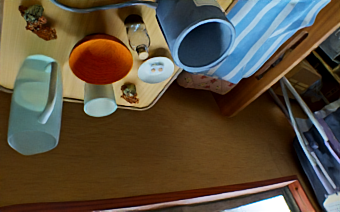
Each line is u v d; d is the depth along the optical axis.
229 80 1.014
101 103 0.526
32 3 0.348
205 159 1.032
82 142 0.756
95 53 0.454
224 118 1.359
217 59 0.378
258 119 1.602
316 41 0.916
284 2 0.773
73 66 0.422
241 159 1.182
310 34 0.941
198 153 1.032
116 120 0.897
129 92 0.555
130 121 0.933
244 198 1.134
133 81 0.562
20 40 0.392
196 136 1.104
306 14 0.854
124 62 0.464
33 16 0.344
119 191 0.715
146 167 0.830
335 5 0.868
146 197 0.733
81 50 0.429
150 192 0.773
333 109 1.475
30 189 0.575
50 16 0.376
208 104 1.365
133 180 0.768
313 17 0.865
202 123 1.202
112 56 0.467
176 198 0.792
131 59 0.436
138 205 0.700
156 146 0.922
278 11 0.799
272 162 1.329
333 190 1.005
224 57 0.391
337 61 1.843
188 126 1.120
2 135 0.621
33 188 0.581
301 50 0.967
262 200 1.199
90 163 0.724
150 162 0.854
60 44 0.425
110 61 0.472
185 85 1.062
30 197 0.562
